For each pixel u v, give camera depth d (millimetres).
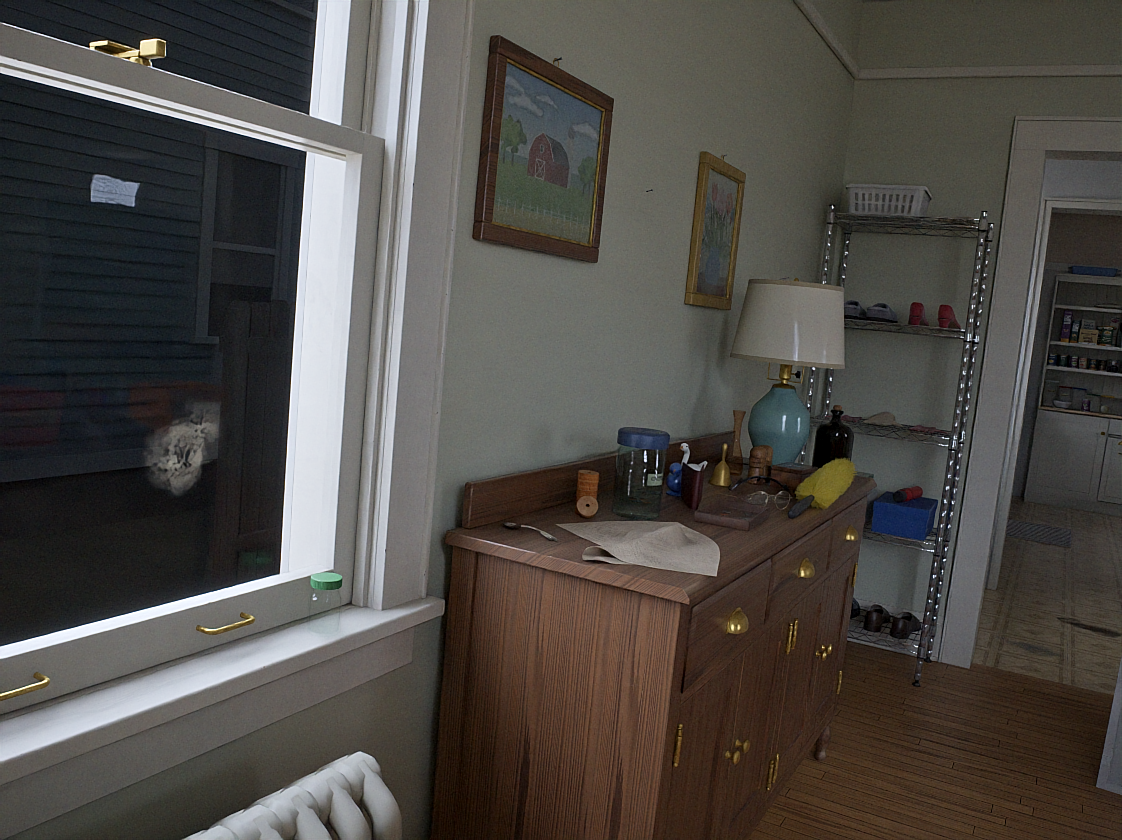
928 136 3776
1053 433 8208
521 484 1817
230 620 1335
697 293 2599
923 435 3488
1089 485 8083
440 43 1472
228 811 1325
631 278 2255
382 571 1540
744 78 2746
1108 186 4735
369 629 1462
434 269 1544
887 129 3855
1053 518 7605
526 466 1940
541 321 1911
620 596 1518
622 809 1538
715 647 1613
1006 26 3603
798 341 2525
